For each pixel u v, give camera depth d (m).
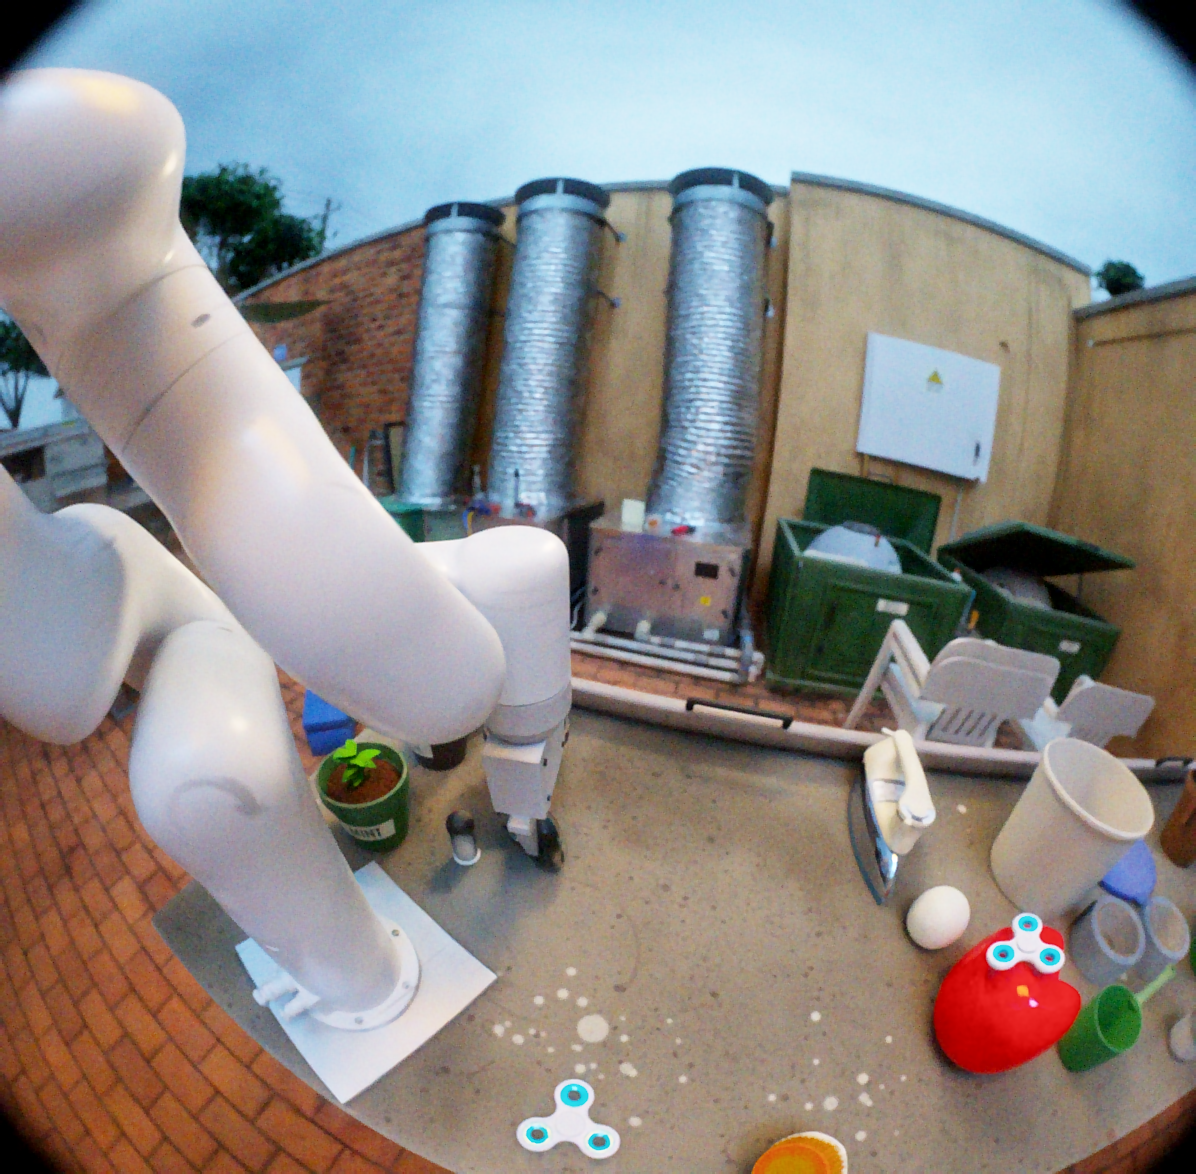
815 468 2.827
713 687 2.245
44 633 0.075
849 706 2.099
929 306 2.243
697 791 0.542
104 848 0.737
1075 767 0.349
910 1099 0.147
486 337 3.313
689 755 0.609
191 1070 0.314
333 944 0.194
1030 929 0.187
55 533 0.088
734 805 0.518
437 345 3.018
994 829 0.422
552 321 2.686
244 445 0.126
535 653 0.274
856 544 2.347
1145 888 0.210
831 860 0.426
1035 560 2.331
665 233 2.837
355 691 0.158
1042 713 1.272
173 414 0.105
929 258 2.089
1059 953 0.147
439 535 2.842
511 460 3.012
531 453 2.982
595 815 0.498
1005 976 0.168
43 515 0.084
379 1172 0.294
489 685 0.201
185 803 0.116
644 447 3.549
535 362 2.763
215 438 0.120
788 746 0.614
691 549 2.430
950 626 1.889
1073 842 0.249
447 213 2.719
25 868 0.434
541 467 3.023
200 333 0.103
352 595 0.144
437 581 0.171
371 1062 0.189
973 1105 0.113
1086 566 1.799
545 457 3.010
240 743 0.143
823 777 0.562
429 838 0.436
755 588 3.417
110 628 0.109
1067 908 0.249
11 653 0.061
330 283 3.778
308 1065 0.170
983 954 0.205
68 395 0.078
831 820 0.485
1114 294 3.994
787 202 2.446
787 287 2.597
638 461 3.605
